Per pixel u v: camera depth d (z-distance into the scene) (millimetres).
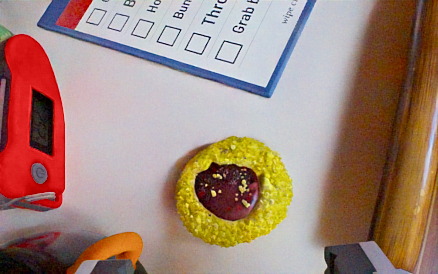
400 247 131
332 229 170
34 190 198
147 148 218
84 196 221
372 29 200
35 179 201
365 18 203
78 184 225
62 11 285
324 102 193
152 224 200
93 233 184
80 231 182
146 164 215
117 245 144
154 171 211
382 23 199
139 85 238
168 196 203
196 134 211
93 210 215
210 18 233
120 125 231
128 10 260
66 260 147
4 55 209
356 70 194
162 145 216
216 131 208
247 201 170
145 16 252
